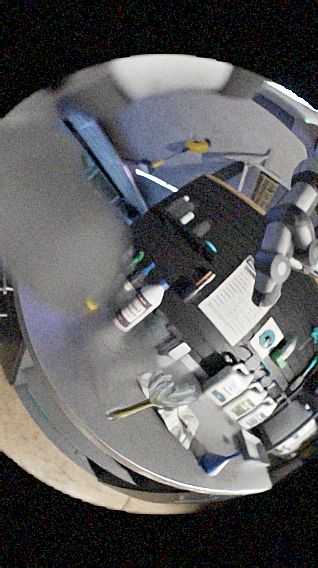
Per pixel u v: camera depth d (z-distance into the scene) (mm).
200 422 289
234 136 576
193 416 297
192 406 357
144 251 842
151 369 402
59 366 163
